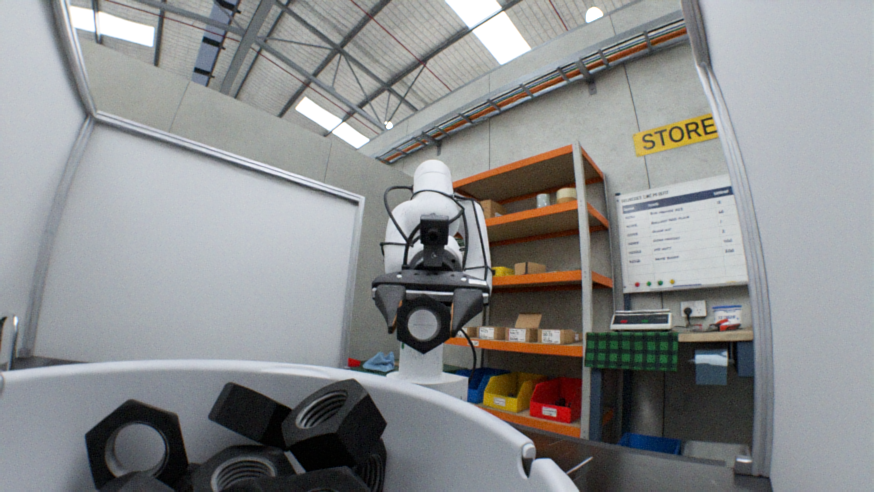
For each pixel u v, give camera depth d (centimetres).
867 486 5.6
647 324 116.3
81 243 50.1
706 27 29.9
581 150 152.4
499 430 13.8
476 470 14.1
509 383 177.7
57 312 44.7
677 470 29.5
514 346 151.2
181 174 68.0
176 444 12.6
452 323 28.9
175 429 12.8
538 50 241.9
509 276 162.7
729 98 30.8
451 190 60.1
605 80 195.2
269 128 189.6
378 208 248.9
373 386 20.3
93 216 52.5
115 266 55.0
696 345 131.1
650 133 168.1
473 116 261.9
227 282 73.4
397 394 19.5
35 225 39.4
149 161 62.5
